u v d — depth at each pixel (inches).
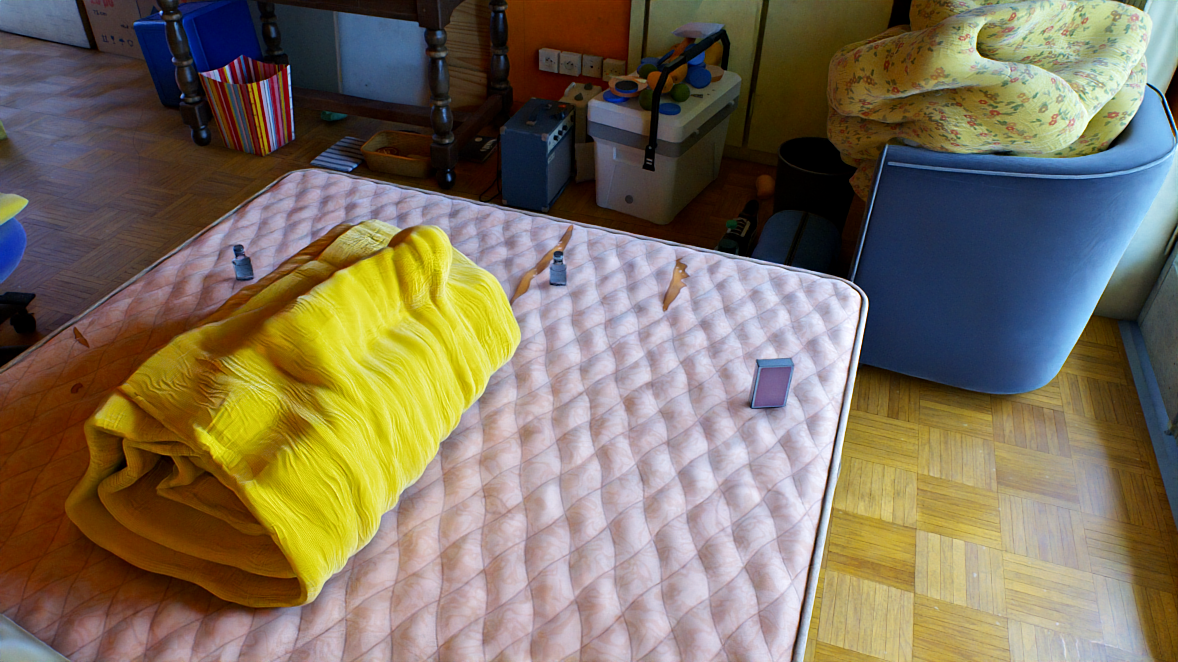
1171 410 87.58
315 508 42.87
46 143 132.68
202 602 44.27
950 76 73.63
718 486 51.89
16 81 152.07
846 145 85.41
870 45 80.58
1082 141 78.40
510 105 139.31
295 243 72.10
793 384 59.62
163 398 44.58
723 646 43.21
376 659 41.94
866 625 68.13
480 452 53.67
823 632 67.50
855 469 81.82
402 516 49.24
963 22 73.67
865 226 81.33
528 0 133.55
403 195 79.73
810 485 51.91
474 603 44.67
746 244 110.80
